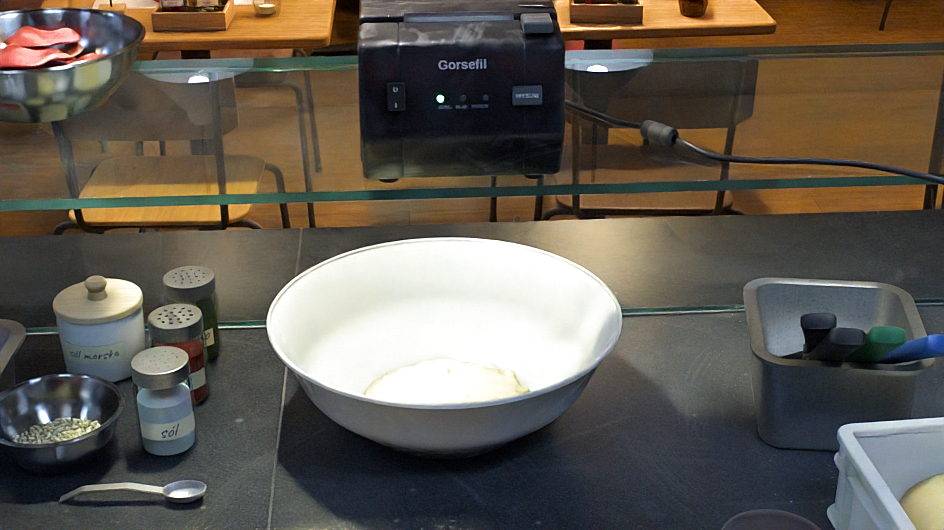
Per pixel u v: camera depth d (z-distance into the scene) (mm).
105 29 1314
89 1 3339
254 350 1465
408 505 1217
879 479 1089
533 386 1369
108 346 1382
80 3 3323
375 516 1202
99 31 1318
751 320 1309
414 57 1032
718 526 1187
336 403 1206
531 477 1254
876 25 5757
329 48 5374
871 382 1244
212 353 1441
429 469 1266
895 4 6042
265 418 1345
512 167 1084
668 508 1211
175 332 1321
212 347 1439
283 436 1316
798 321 1393
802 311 1388
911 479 1182
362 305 1419
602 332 1312
